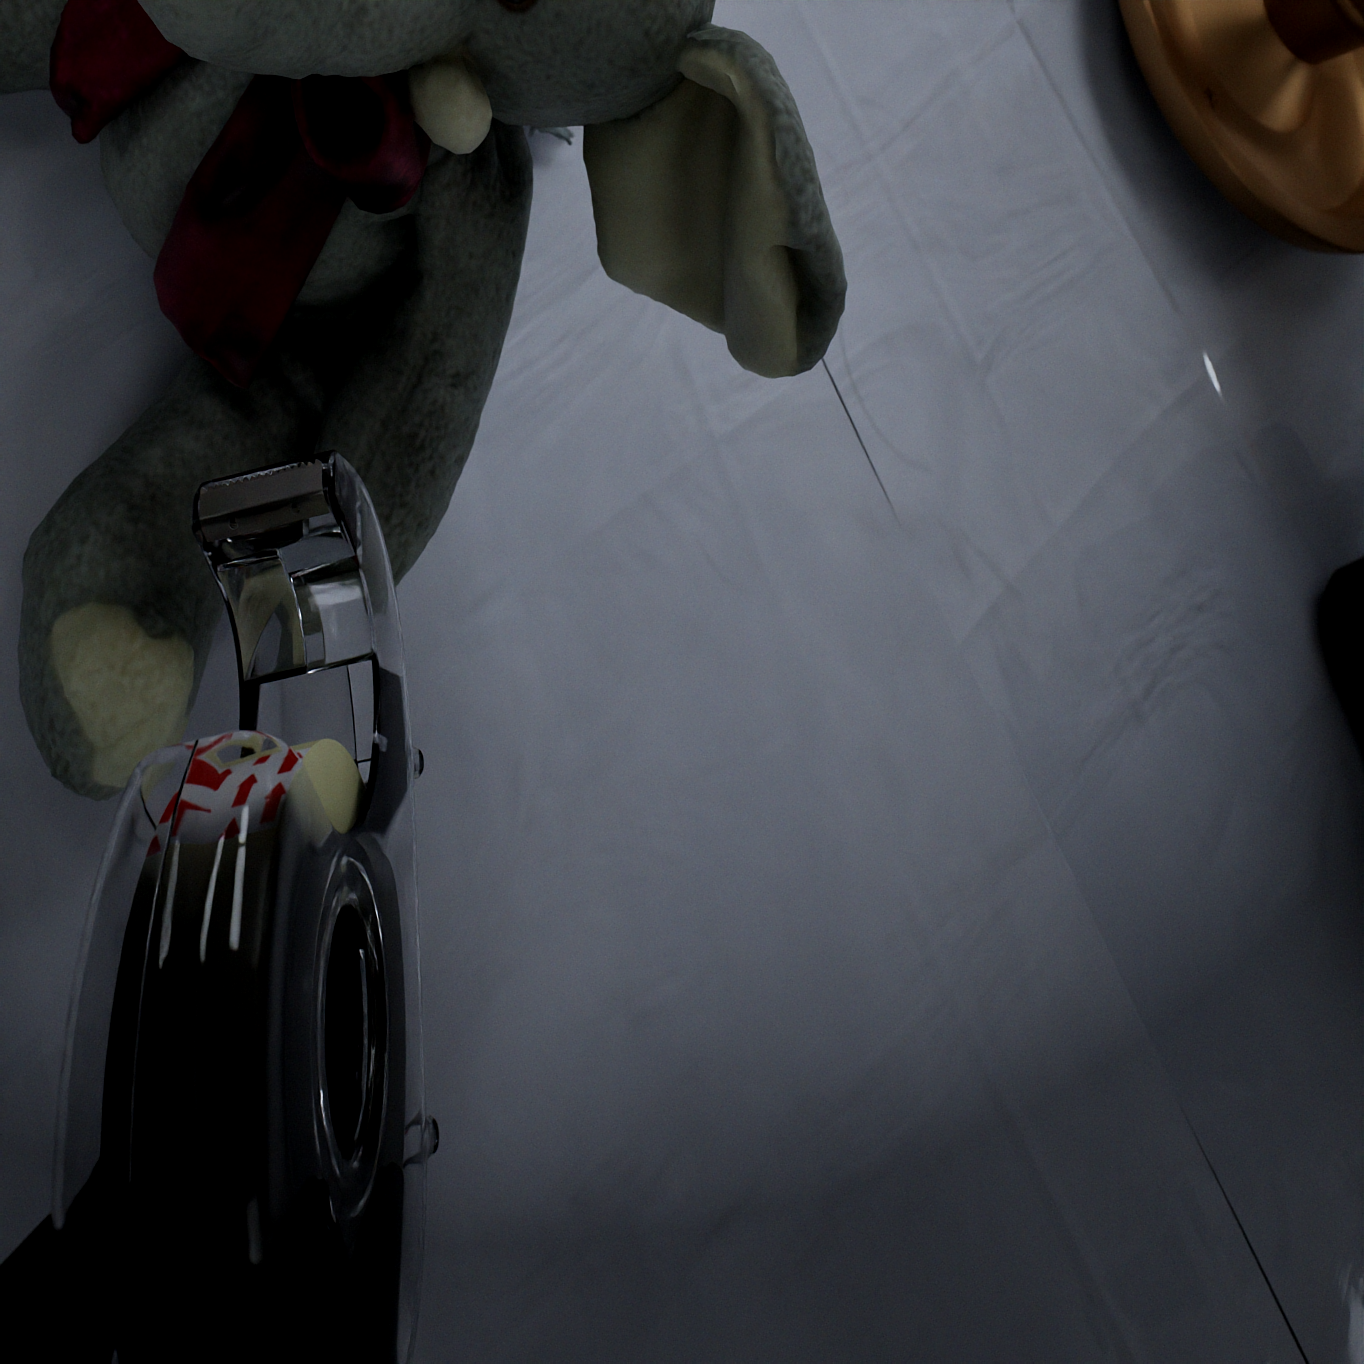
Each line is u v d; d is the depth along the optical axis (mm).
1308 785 498
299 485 188
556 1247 328
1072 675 464
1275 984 460
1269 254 600
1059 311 525
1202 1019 441
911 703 428
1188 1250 410
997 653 451
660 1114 349
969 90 546
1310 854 487
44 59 330
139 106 301
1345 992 473
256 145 284
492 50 251
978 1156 388
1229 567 519
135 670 274
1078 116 573
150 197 304
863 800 408
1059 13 592
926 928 404
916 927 403
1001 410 492
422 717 351
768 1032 370
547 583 381
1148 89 603
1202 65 594
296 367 321
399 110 255
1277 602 525
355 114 268
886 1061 384
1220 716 490
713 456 424
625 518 401
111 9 297
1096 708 464
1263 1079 445
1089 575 484
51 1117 290
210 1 199
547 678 372
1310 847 488
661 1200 343
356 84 265
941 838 417
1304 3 576
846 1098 375
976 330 500
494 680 364
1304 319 595
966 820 423
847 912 393
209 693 329
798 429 444
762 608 413
